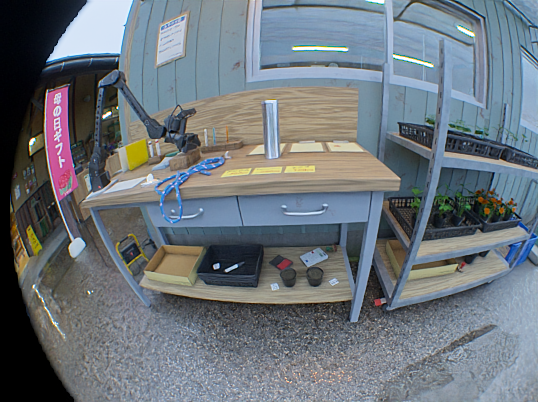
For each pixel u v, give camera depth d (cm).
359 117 99.9
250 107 89.9
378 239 135.5
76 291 62.2
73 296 55.4
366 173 58.0
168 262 105.4
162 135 61.3
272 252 123.9
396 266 105.1
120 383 31.1
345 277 106.9
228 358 74.5
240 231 128.2
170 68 70.2
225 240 131.3
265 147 70.9
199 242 130.4
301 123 97.3
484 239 83.5
